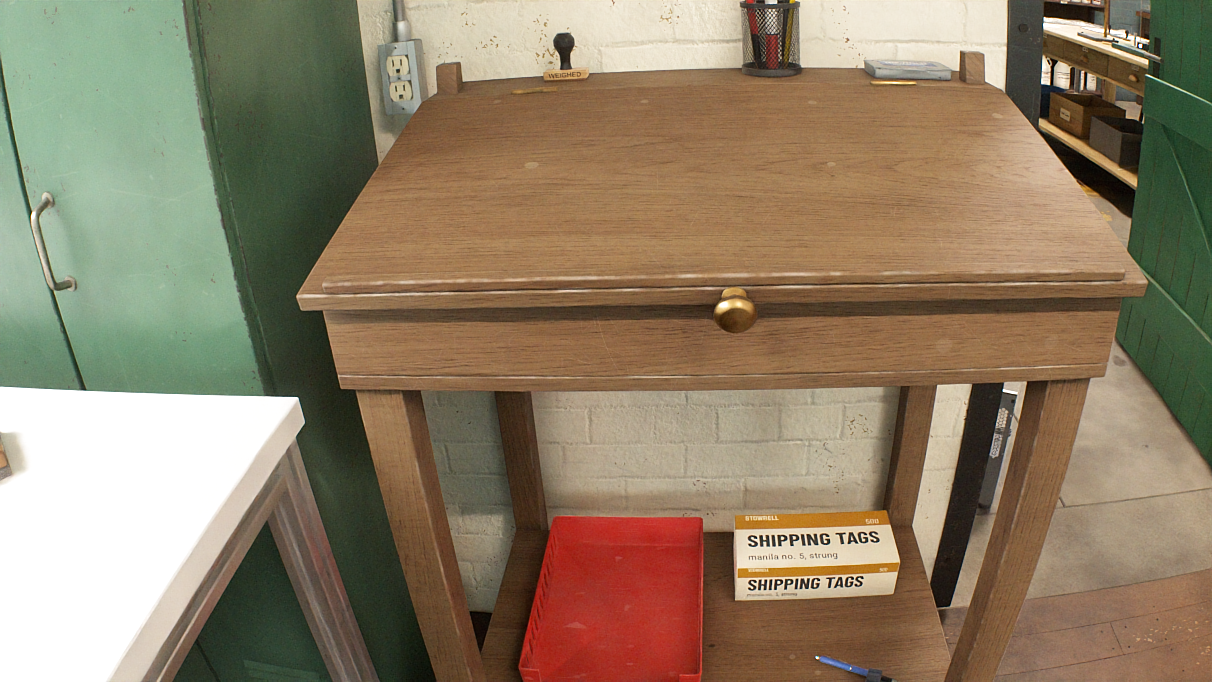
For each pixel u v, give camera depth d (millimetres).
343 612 866
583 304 662
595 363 711
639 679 1086
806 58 1089
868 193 737
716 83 991
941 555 1431
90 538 565
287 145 927
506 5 1104
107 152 773
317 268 719
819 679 1053
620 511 1463
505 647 1164
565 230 729
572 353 709
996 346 661
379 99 1183
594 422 1385
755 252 674
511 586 1289
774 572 1187
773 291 637
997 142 807
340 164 1082
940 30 1045
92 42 720
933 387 1217
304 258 977
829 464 1372
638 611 1214
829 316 667
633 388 717
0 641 444
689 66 1115
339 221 1082
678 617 1195
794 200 737
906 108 888
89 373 909
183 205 790
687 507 1443
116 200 797
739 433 1363
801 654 1102
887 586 1181
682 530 1336
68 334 887
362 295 679
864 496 1394
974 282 614
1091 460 1863
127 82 736
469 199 793
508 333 708
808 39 1077
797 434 1352
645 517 1335
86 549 552
